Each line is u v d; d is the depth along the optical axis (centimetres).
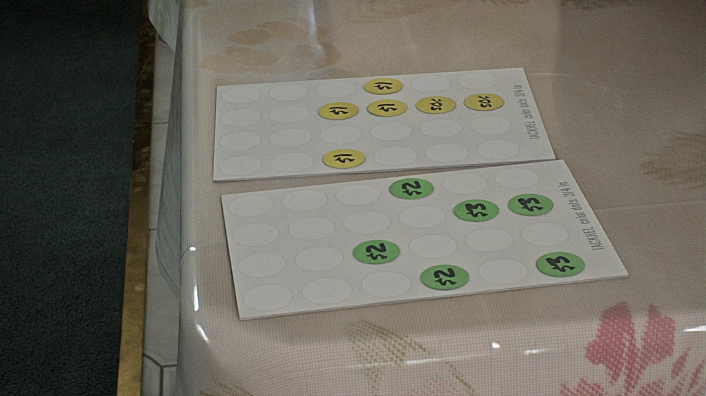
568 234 66.3
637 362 61.1
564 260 64.4
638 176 70.7
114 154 244.4
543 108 77.1
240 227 67.9
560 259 64.5
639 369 61.2
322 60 83.1
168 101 260.3
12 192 235.1
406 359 60.2
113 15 293.6
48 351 198.2
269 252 66.0
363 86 79.8
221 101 79.0
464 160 72.4
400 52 83.6
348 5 89.6
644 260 64.5
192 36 86.9
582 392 61.4
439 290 62.9
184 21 89.7
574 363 60.8
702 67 80.4
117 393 189.3
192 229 68.5
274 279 64.2
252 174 72.1
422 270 64.3
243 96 79.4
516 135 74.4
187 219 69.6
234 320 61.9
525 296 62.5
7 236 223.7
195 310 63.1
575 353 60.7
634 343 60.8
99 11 295.6
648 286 62.8
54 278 213.3
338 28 86.8
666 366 61.3
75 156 244.4
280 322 61.6
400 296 62.7
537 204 68.5
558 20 86.5
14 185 236.9
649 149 72.9
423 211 68.5
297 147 74.3
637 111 76.4
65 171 240.2
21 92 265.7
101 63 274.8
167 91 263.7
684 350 61.0
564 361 60.8
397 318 61.5
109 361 195.7
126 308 205.5
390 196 69.8
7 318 205.2
